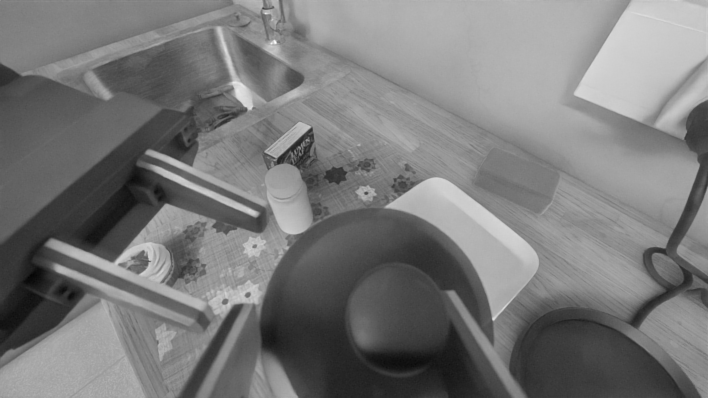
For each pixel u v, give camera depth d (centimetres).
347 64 71.8
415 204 44.1
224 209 14.1
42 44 72.4
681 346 33.1
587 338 32.3
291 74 72.5
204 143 53.6
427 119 58.6
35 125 12.1
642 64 31.5
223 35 86.7
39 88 13.2
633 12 29.8
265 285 37.5
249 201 14.0
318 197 46.3
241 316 9.9
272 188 34.4
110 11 78.2
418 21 54.0
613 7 34.6
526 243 38.6
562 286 37.5
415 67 60.4
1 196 9.9
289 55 74.1
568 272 38.7
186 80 87.8
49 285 10.5
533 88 46.3
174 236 41.9
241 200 13.8
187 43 83.2
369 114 59.5
